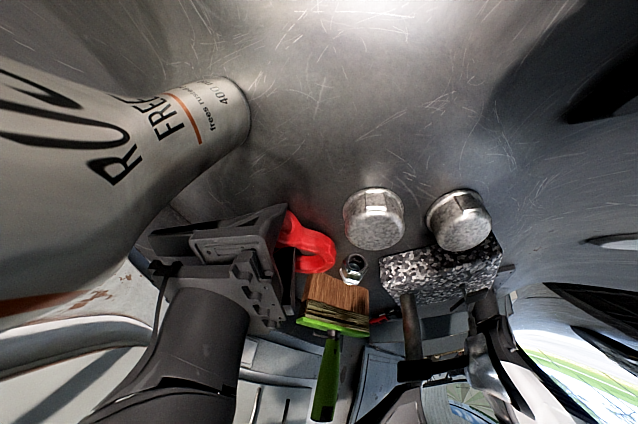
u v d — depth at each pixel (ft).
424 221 0.568
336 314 0.805
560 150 0.283
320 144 0.437
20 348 0.346
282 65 0.314
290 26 0.245
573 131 0.260
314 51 0.288
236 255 0.316
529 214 0.442
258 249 0.311
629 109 0.224
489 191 0.439
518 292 7.206
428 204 0.516
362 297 0.941
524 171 0.346
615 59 0.210
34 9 0.273
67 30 0.277
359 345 2.101
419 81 0.297
